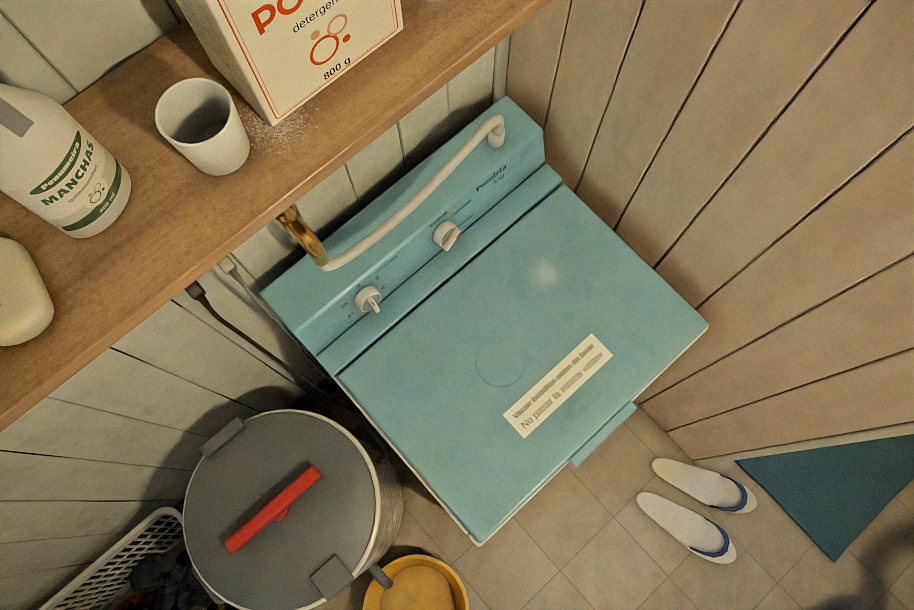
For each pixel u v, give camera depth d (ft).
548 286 3.779
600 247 3.841
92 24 1.843
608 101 3.309
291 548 4.027
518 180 3.933
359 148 1.961
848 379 3.291
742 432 4.774
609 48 2.999
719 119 2.750
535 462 3.517
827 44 2.123
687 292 3.989
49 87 1.897
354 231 3.587
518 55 3.662
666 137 3.121
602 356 3.666
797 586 5.850
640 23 2.731
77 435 3.551
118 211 1.839
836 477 6.079
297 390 5.694
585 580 5.872
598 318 3.727
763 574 5.878
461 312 3.741
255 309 3.927
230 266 2.831
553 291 3.771
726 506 5.985
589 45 3.099
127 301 1.792
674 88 2.838
